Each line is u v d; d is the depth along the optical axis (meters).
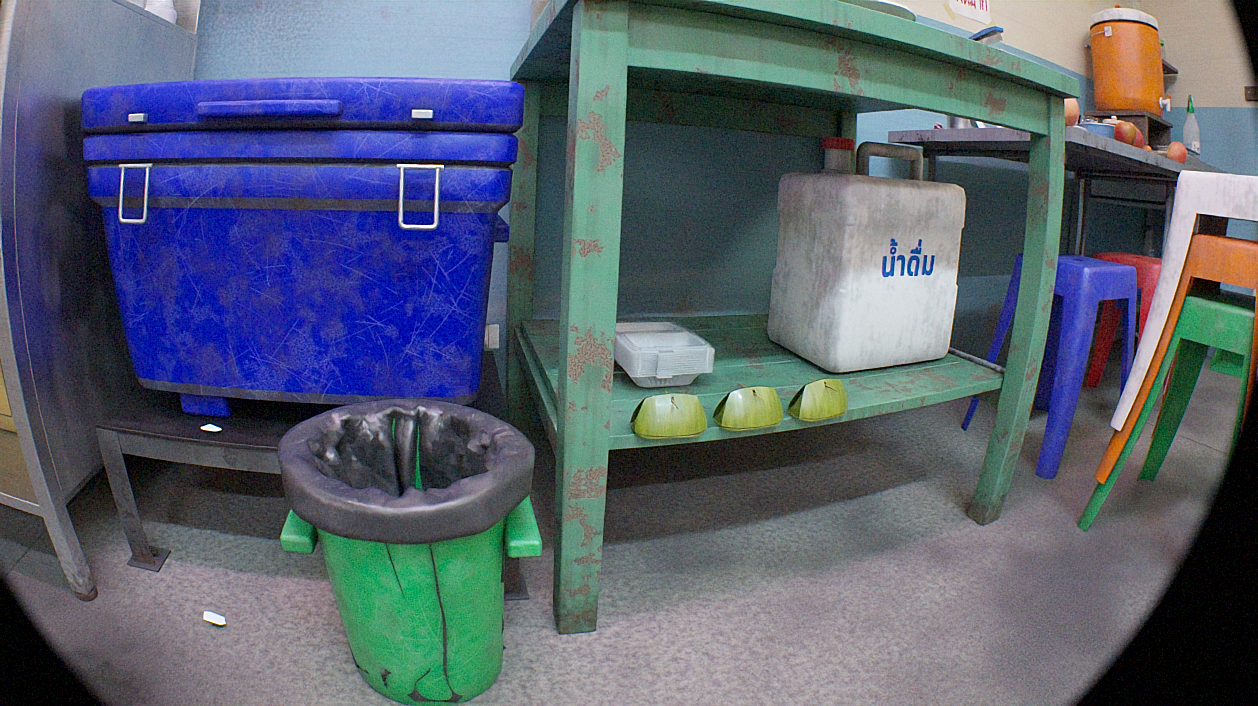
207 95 0.598
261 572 0.685
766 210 1.422
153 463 0.905
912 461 1.126
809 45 0.648
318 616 0.622
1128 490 0.795
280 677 0.490
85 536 0.614
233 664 0.485
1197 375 0.715
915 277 0.928
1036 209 0.793
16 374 0.448
